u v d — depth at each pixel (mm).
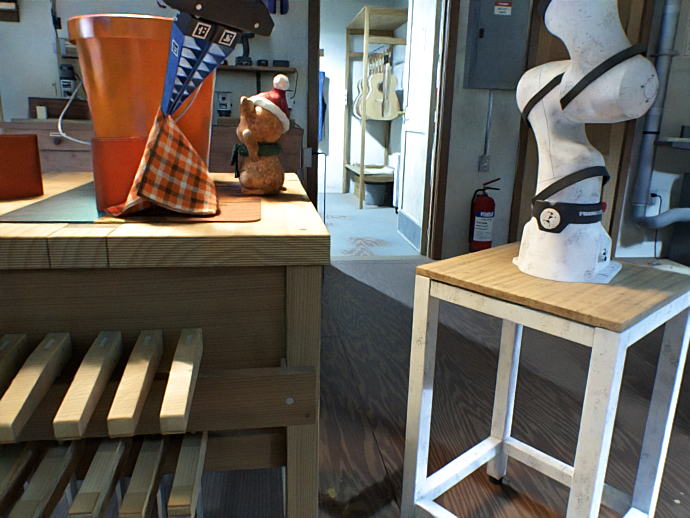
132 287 612
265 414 594
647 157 3643
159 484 589
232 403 585
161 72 880
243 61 3114
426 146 3661
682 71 3640
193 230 613
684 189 3732
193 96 929
